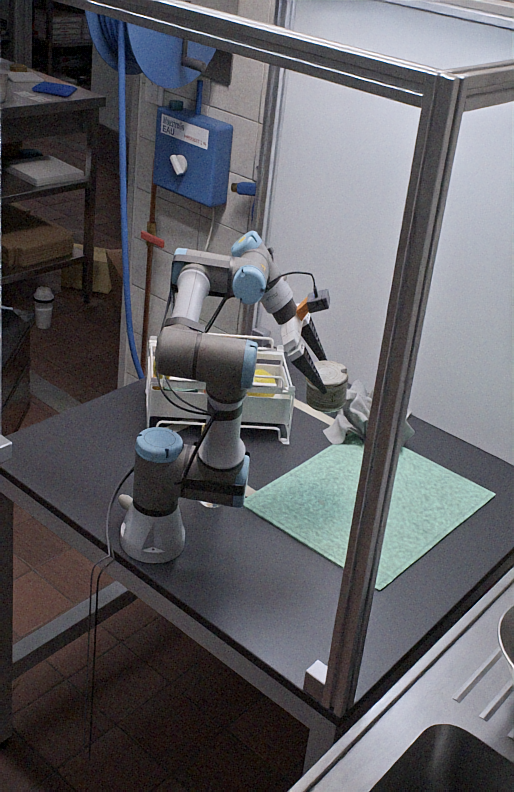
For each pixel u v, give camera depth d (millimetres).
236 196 2943
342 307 2530
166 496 1798
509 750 1323
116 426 2241
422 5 2137
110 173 6689
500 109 2117
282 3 2389
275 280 1861
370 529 1412
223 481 1756
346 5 2307
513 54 2070
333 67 1275
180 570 1819
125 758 2428
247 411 2249
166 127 2949
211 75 2881
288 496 2069
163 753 2454
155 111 3086
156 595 1808
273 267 1875
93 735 2478
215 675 2709
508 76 1269
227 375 1629
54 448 2128
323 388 1921
